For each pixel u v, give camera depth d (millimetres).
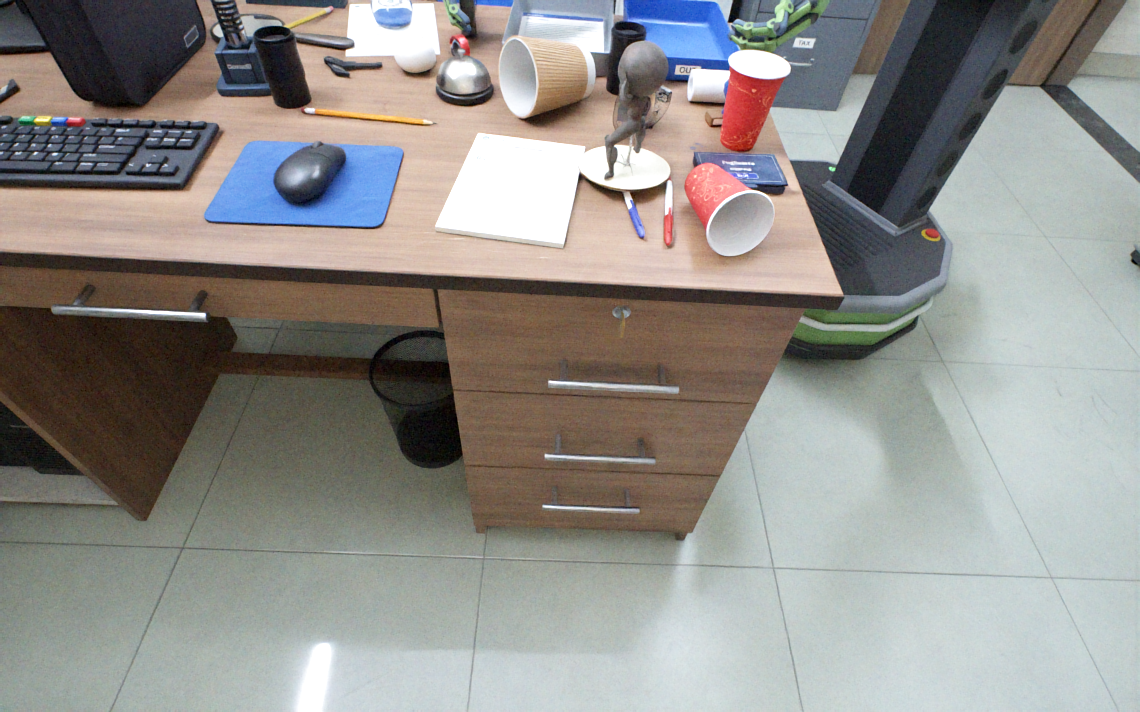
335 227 678
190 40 902
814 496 1351
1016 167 2332
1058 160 2387
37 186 693
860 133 1537
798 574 1232
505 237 678
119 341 1117
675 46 1045
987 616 1201
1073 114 2657
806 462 1407
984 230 2050
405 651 1093
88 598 1117
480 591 1171
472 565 1202
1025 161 2366
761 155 806
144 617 1102
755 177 771
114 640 1074
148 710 1010
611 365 792
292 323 1583
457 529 1248
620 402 855
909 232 1568
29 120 746
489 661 1092
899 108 1427
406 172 757
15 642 1063
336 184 725
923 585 1234
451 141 809
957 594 1226
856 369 1604
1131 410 1573
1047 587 1248
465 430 915
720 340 752
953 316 1763
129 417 1154
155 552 1179
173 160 721
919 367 1623
